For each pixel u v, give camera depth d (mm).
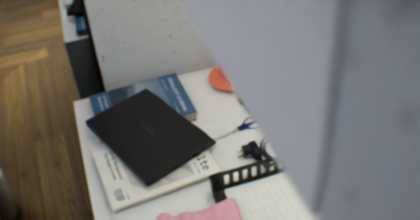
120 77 1519
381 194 148
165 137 1298
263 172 1238
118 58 1474
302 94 191
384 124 137
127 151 1266
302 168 212
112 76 1507
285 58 198
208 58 1583
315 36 166
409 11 111
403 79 122
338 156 173
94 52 1649
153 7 1404
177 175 1219
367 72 139
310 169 203
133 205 1173
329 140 185
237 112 1423
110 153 1293
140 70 1527
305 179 211
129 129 1331
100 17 1369
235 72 277
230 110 1432
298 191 224
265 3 203
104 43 1426
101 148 1343
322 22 158
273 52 210
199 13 325
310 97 184
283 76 206
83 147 1350
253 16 222
